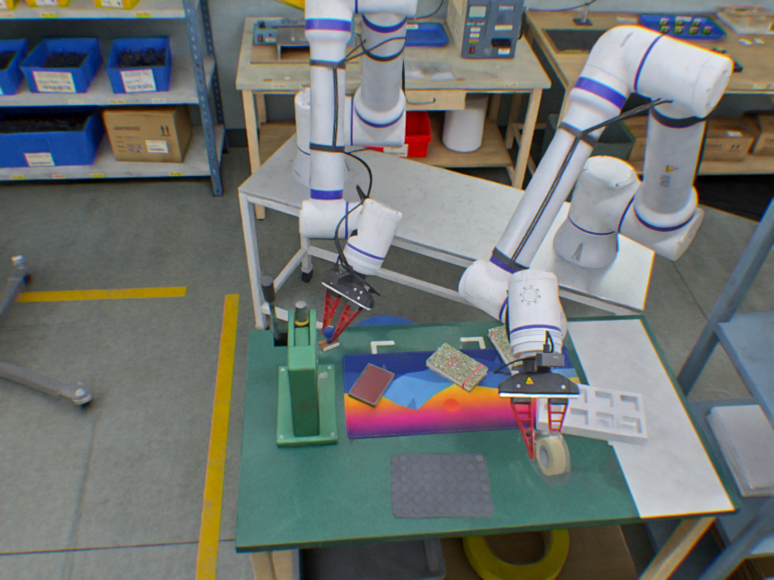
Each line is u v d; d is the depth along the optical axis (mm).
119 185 3491
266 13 3296
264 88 2809
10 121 3400
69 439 2378
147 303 2883
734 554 1656
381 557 1915
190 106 3600
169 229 3249
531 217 1441
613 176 1875
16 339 2702
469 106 3316
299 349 1387
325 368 1668
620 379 1708
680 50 1288
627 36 1337
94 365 2625
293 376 1364
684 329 2915
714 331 1727
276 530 1377
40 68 2940
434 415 1602
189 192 3473
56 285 2937
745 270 1580
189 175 3361
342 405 1613
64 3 2767
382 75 1849
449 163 3415
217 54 3416
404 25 1694
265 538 1364
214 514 2200
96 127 3412
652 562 1755
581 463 1525
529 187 1455
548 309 1304
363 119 2063
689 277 3166
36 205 3340
